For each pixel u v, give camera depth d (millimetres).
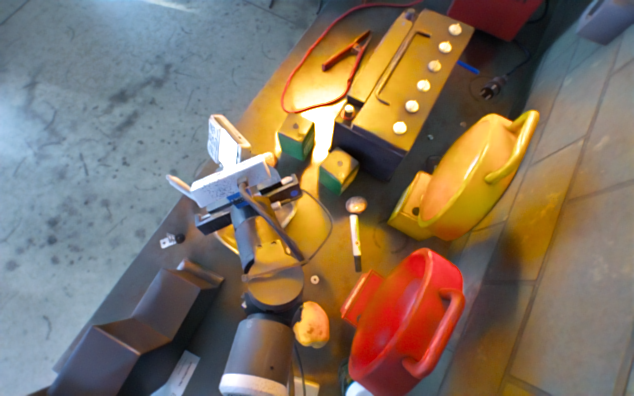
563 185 422
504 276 440
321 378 575
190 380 575
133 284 630
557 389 271
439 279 313
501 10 744
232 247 623
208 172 707
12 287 1443
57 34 1918
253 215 346
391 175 657
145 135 1692
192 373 579
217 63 1842
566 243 357
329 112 755
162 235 662
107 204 1569
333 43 822
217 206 379
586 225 342
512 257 446
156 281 518
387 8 859
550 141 523
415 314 288
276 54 1861
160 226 668
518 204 512
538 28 834
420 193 561
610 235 305
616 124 385
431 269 320
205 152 1658
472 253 578
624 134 362
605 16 482
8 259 1484
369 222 668
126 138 1687
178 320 500
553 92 619
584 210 358
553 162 478
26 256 1488
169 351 505
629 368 226
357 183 697
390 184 695
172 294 512
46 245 1504
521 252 432
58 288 1441
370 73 584
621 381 227
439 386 448
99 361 396
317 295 622
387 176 663
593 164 386
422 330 284
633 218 290
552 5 860
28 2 2002
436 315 289
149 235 1517
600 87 465
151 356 440
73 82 1804
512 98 765
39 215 1552
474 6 769
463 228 374
